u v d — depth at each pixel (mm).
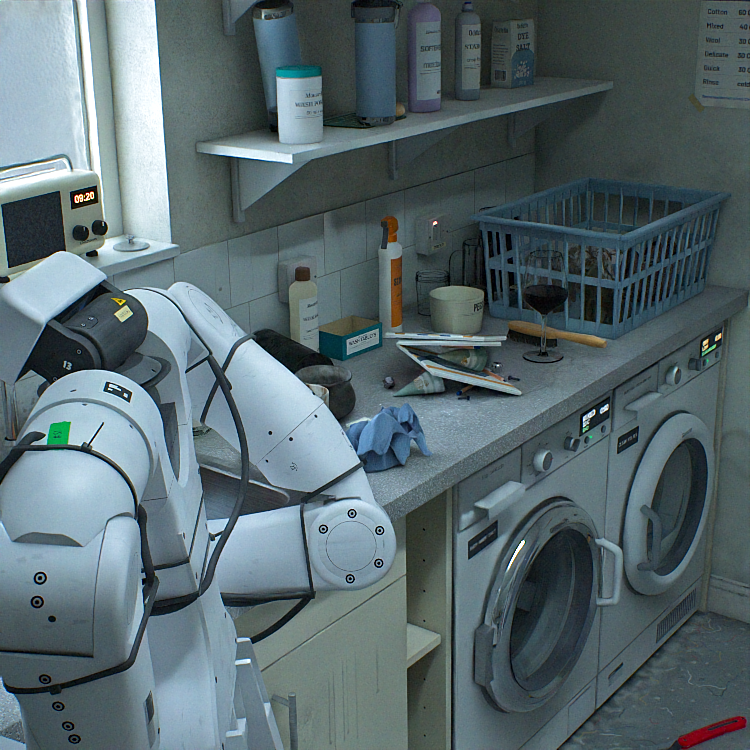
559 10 3308
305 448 1248
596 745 2965
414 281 3112
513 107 2882
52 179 2242
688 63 3141
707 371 3222
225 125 2502
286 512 1270
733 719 3021
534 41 3361
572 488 2728
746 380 3280
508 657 2531
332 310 2874
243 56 2506
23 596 815
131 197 2478
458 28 2891
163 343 1117
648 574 3037
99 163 2439
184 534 1041
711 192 3144
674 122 3205
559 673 2755
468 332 2891
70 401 935
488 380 2531
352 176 2853
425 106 2763
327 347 2762
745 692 3157
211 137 2478
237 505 1149
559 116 3392
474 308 2876
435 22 2721
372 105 2553
